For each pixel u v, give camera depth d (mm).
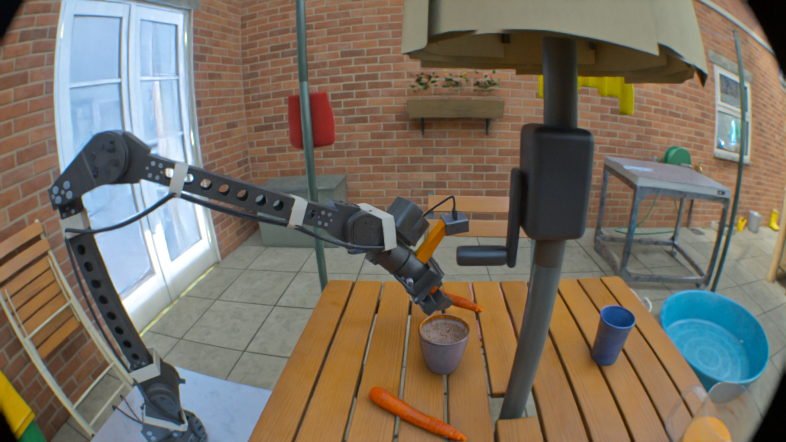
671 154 2503
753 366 826
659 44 152
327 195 2698
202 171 402
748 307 1329
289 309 2025
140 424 508
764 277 1550
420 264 610
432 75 2720
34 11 599
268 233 2889
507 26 182
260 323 1883
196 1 1969
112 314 395
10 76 611
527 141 322
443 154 2950
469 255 372
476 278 2281
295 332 1809
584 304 688
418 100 2637
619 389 436
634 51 302
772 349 851
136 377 398
